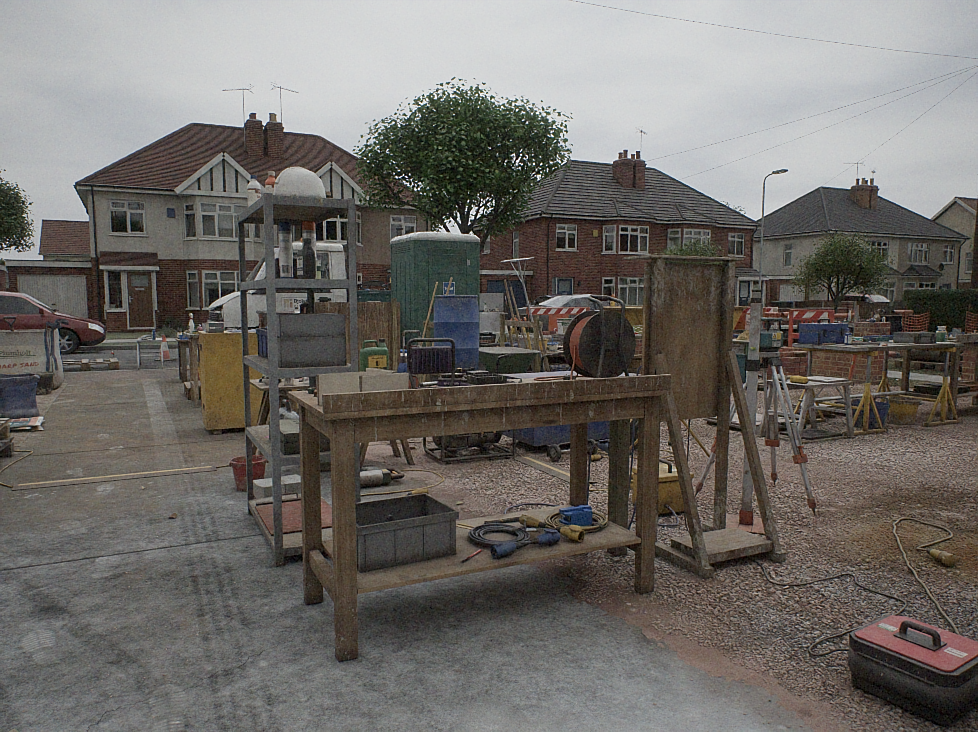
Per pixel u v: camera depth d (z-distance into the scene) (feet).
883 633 7.333
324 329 10.799
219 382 20.882
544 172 75.627
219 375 20.863
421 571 8.400
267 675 7.595
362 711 6.933
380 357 16.486
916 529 12.400
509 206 82.494
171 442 19.876
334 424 7.579
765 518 11.022
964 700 6.697
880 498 14.300
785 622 8.843
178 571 10.490
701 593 9.730
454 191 66.336
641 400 9.348
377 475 15.171
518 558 8.821
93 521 12.839
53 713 6.905
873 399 22.672
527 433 18.522
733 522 12.693
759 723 6.741
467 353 24.427
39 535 12.082
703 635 8.458
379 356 16.472
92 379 35.430
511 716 6.850
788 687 7.344
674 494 13.151
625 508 11.061
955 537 11.993
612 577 10.222
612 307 58.805
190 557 11.057
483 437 18.075
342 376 8.073
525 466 17.120
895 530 12.281
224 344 20.842
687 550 10.717
